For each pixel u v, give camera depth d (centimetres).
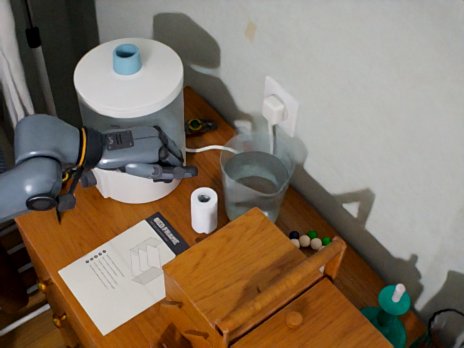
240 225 90.7
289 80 101.9
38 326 207.7
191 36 123.8
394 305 86.3
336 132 97.6
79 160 90.0
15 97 126.5
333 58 88.9
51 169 84.9
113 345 98.1
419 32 71.1
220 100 126.9
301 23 91.2
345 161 99.2
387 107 83.7
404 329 96.0
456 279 87.3
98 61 100.7
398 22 73.5
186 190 115.5
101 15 160.3
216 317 82.3
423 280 95.0
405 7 71.0
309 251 106.6
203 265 87.0
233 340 80.7
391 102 82.4
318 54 91.5
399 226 94.4
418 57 73.5
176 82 97.2
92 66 100.1
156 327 99.6
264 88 110.0
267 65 105.4
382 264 103.6
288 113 105.6
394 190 91.3
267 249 88.1
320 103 97.5
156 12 131.8
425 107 76.9
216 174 117.4
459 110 71.6
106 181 110.2
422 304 98.1
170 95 96.5
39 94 199.8
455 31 65.9
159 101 95.3
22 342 204.4
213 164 118.8
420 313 99.8
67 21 185.5
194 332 89.1
